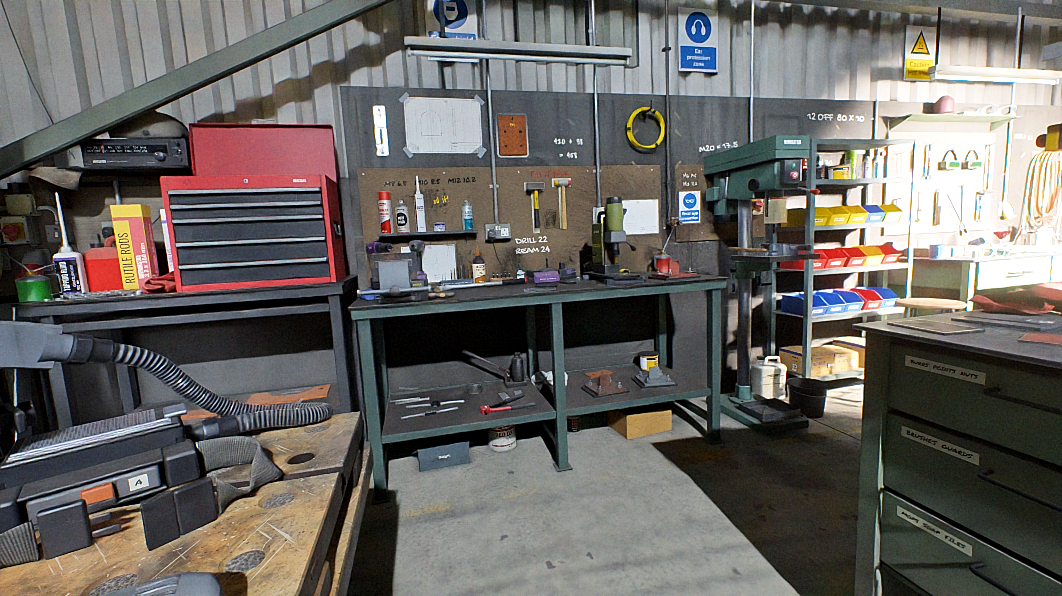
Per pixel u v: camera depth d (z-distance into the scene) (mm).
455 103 2508
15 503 564
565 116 2666
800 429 2536
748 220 2690
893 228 3320
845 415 2690
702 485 2028
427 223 2526
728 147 2948
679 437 2513
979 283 2797
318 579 530
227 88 2448
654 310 2948
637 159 2804
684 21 2983
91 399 2383
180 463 672
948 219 3439
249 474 704
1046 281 2940
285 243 2067
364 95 2394
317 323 2611
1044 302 1070
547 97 2628
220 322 2490
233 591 461
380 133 2433
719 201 2833
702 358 3076
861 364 3062
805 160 2837
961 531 941
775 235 3062
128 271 2031
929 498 997
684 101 2838
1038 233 3421
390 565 1621
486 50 2379
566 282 2362
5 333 630
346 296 2557
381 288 1867
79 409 2375
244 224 2019
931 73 3137
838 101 3114
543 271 2493
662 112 2810
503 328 2716
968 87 3677
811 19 3243
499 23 2712
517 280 2456
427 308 1967
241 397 2473
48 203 2084
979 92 3672
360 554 1687
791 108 3030
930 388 977
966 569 937
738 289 2778
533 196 2654
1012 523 856
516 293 2070
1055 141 1233
